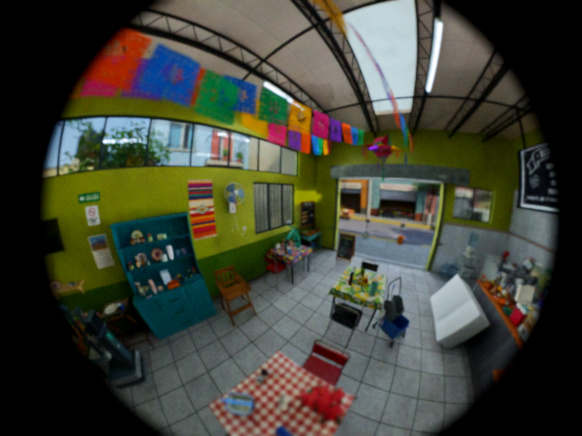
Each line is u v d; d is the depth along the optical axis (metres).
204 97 0.512
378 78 1.372
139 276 1.071
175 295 1.279
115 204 0.807
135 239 1.054
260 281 3.013
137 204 1.086
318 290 2.737
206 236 2.052
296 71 1.413
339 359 0.787
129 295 0.881
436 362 0.629
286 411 0.341
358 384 0.770
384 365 0.928
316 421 0.263
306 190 4.436
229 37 0.637
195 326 1.445
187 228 1.755
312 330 1.713
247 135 2.473
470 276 1.872
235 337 1.458
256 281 3.000
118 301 0.661
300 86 1.791
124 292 0.823
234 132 2.230
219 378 0.770
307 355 1.274
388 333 1.300
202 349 1.097
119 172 0.796
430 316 1.427
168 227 1.496
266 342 1.460
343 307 1.403
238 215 2.567
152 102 0.875
